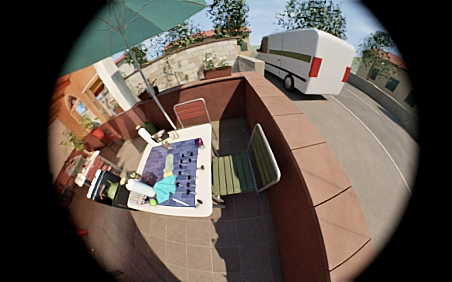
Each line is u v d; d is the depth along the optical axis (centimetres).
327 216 23.2
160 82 320.9
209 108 187.8
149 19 57.4
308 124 57.1
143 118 176.7
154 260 50.9
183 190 54.5
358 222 15.5
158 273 39.2
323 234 19.2
